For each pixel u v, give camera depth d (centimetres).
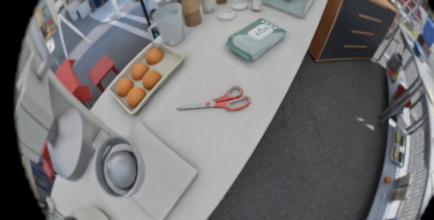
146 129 43.1
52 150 8.3
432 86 61.8
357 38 145.2
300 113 147.5
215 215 106.9
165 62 57.8
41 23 376.8
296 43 62.9
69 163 9.4
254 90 51.8
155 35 187.5
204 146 43.6
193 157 42.1
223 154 42.6
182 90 52.1
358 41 149.8
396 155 94.3
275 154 130.3
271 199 112.5
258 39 55.5
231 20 70.0
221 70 55.7
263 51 57.3
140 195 33.9
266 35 56.7
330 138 134.7
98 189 34.8
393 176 88.2
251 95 51.0
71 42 240.1
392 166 93.4
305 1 63.4
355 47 159.1
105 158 23.8
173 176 37.1
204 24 68.9
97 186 35.3
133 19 236.9
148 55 55.6
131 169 22.5
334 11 117.0
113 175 20.2
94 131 24.5
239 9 73.9
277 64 57.0
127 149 25.5
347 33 137.9
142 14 242.3
